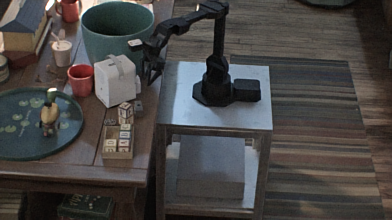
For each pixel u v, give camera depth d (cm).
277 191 357.2
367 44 477.6
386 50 472.2
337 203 350.9
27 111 277.0
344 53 467.0
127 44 281.2
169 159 351.7
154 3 352.2
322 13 510.6
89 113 278.0
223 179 325.7
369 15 511.2
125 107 267.4
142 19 302.0
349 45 475.6
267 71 332.7
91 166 252.8
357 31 491.4
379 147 388.2
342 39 481.7
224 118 302.5
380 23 502.2
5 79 291.8
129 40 280.4
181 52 461.4
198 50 464.0
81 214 300.7
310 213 344.8
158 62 263.9
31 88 288.3
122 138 258.5
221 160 336.4
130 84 278.6
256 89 310.9
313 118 407.4
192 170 330.1
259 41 475.6
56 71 301.1
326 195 355.5
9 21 297.9
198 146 344.3
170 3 352.6
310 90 430.2
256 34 482.9
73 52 313.6
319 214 344.4
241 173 329.3
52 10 344.2
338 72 447.3
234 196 329.3
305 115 409.6
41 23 318.3
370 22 502.8
